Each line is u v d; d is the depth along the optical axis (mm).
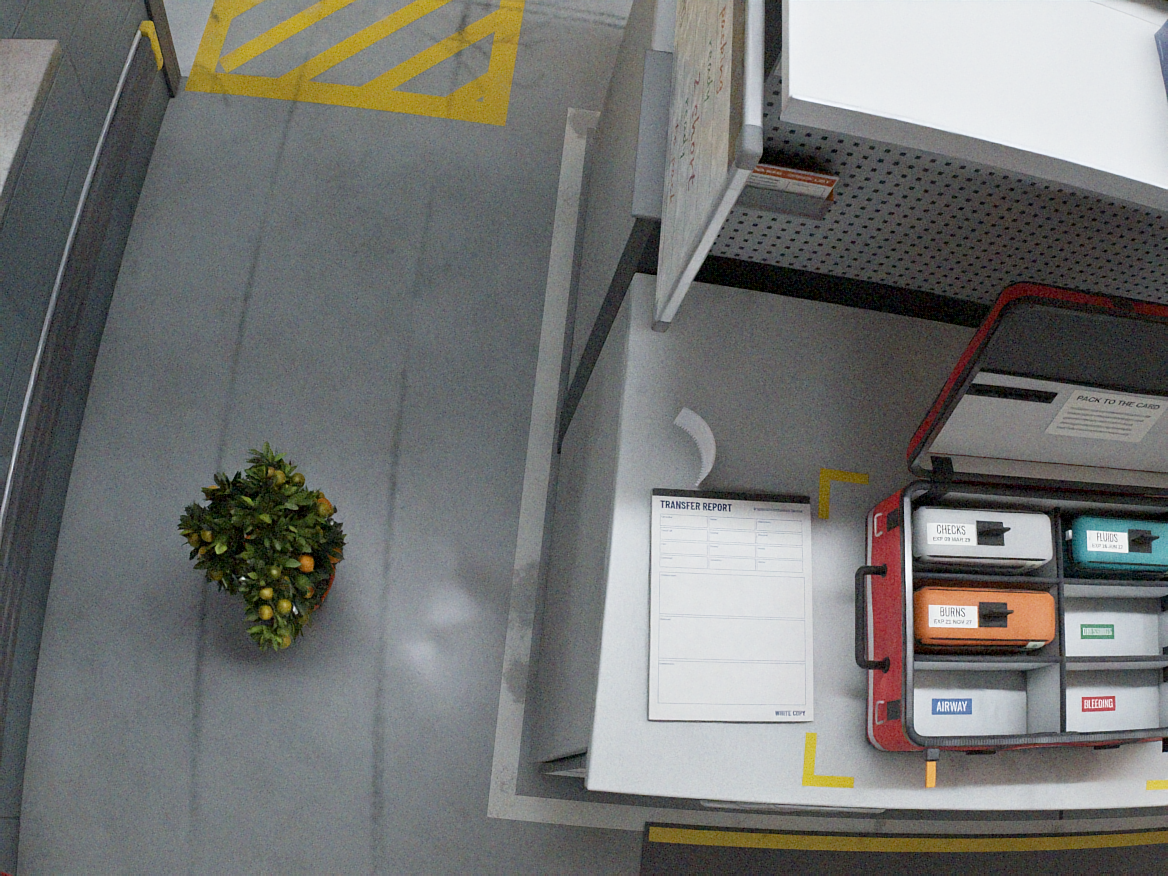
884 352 1622
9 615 1909
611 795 2257
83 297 2145
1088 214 1390
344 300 2494
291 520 1824
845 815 2304
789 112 864
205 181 2535
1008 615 1383
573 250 2603
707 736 1426
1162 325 1160
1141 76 927
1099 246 1463
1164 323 1163
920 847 2296
